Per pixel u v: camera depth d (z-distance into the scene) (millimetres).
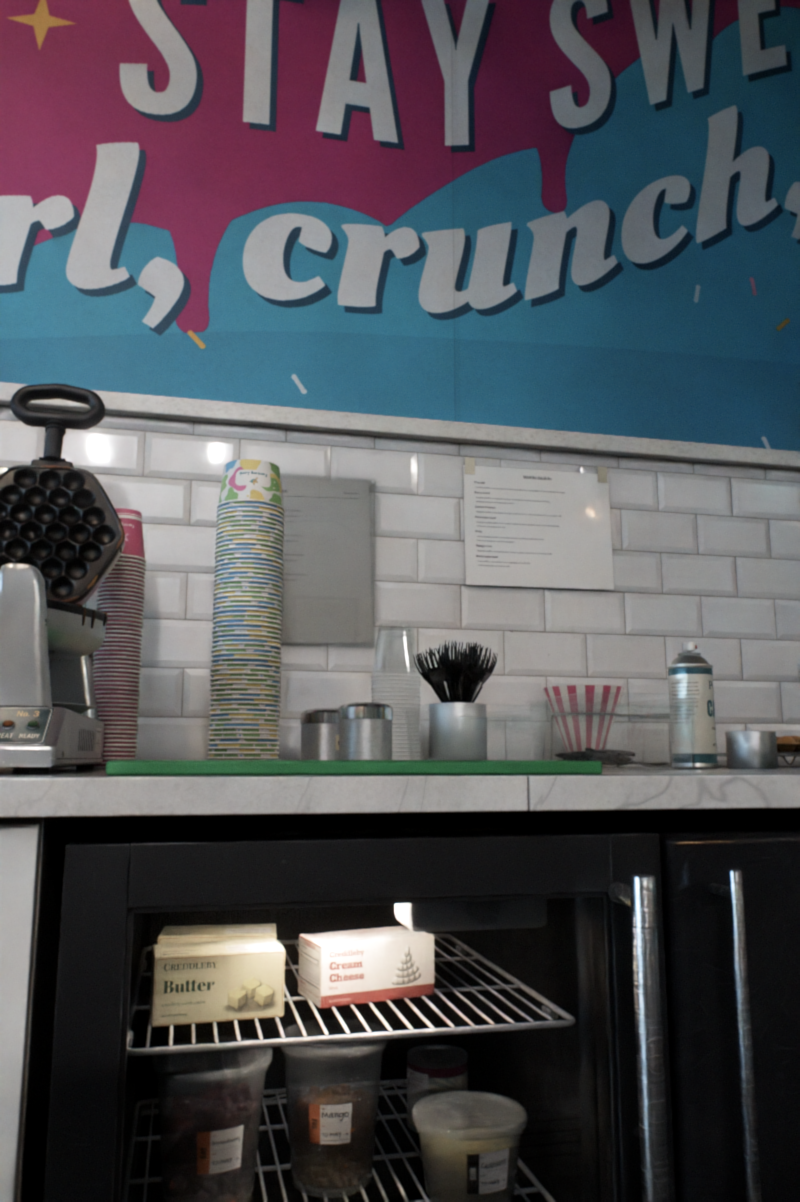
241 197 1735
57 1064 699
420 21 1891
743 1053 781
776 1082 828
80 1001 710
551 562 1626
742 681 1680
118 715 1249
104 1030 710
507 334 1816
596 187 1922
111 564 1200
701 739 1334
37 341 1603
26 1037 699
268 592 1228
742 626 1696
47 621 931
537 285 1850
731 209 1992
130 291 1656
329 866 770
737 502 1738
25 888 708
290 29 1819
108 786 714
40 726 829
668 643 1657
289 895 759
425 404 1751
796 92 2088
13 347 1592
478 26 1921
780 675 1697
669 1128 798
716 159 2005
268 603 1226
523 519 1627
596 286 1881
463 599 1582
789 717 1687
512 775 812
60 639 953
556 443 1648
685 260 1942
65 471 1227
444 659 1274
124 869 733
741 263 1974
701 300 1935
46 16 1706
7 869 707
